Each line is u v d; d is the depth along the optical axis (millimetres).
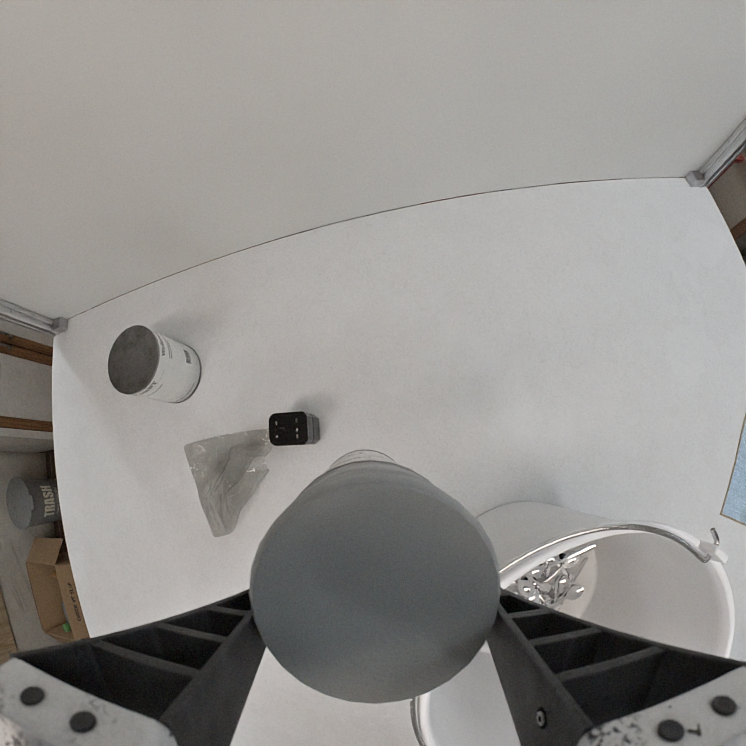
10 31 143
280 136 402
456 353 553
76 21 169
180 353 544
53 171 319
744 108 338
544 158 513
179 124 336
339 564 78
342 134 421
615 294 537
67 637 1112
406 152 475
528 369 535
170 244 556
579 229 565
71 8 156
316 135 414
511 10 255
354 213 603
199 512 555
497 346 547
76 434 616
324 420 559
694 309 512
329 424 557
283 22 250
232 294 619
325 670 72
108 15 179
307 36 271
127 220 463
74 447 611
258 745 458
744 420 460
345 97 362
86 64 215
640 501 472
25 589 1196
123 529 566
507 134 455
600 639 61
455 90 370
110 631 530
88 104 259
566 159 517
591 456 498
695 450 471
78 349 652
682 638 246
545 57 316
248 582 525
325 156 456
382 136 437
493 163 520
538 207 581
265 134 392
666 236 542
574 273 552
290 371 579
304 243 620
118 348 491
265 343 594
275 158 438
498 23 273
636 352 515
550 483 500
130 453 591
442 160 502
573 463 500
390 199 582
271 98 340
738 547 421
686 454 473
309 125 395
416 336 565
